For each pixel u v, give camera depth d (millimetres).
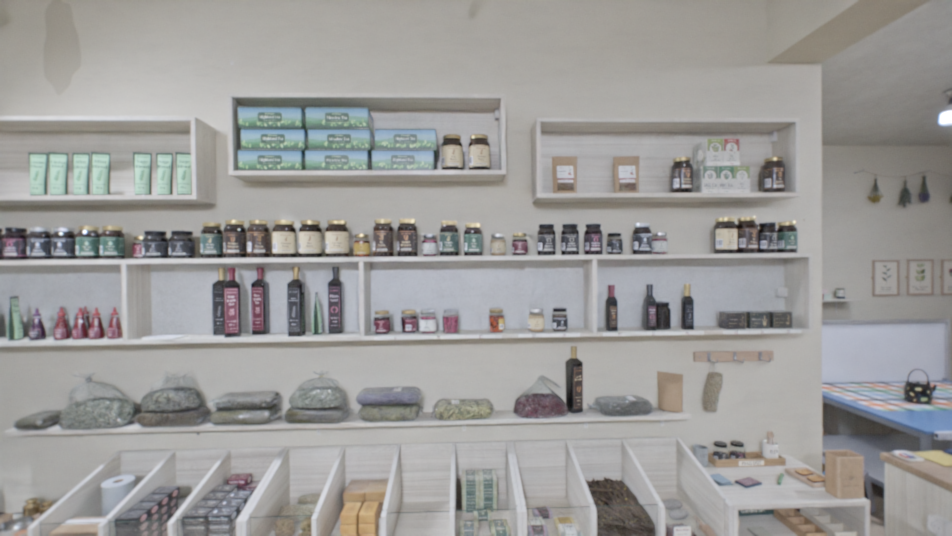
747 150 2243
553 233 2068
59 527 1780
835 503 1811
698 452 2140
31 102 2112
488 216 2203
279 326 2161
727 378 2259
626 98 2224
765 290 2254
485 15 2192
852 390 4101
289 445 2177
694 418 2255
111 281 2128
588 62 2214
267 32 2152
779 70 2253
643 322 2231
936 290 5115
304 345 2174
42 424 1995
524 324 2208
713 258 2215
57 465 2135
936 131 4551
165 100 2136
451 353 2203
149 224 2139
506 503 2161
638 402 2125
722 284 2245
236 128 2024
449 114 2182
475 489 2075
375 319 2048
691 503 2087
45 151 2109
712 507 1911
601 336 2232
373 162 2016
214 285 2079
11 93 2108
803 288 2133
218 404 2012
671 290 2235
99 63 2122
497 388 2214
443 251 2049
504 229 2207
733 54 2243
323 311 2168
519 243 2089
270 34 2152
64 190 1993
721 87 2242
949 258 5117
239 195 2155
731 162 2086
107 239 1983
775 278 2255
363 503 2036
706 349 2253
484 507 2077
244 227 2048
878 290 5079
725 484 1950
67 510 1838
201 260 1987
